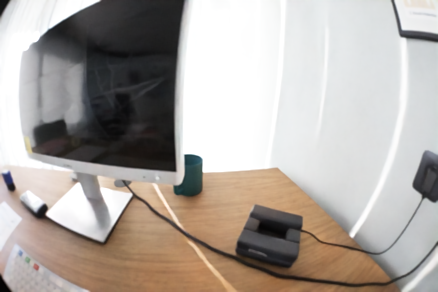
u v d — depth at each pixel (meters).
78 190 0.307
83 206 0.263
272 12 0.537
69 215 0.219
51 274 0.073
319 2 0.326
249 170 0.571
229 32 0.534
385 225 0.198
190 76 0.569
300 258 0.228
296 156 0.568
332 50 0.348
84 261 0.150
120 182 0.407
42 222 0.162
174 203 0.367
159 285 0.165
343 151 0.357
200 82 0.598
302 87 0.514
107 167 0.227
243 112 0.674
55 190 0.280
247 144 0.744
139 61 0.177
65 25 0.122
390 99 0.205
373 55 0.221
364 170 0.287
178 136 0.222
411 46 0.107
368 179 0.273
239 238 0.236
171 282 0.176
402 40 0.124
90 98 0.184
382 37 0.176
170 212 0.335
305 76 0.490
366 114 0.278
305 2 0.388
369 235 0.235
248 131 0.722
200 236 0.281
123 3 0.138
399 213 0.169
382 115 0.233
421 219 0.105
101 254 0.181
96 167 0.225
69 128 0.194
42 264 0.078
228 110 0.664
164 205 0.354
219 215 0.345
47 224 0.168
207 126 0.661
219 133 0.676
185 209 0.352
